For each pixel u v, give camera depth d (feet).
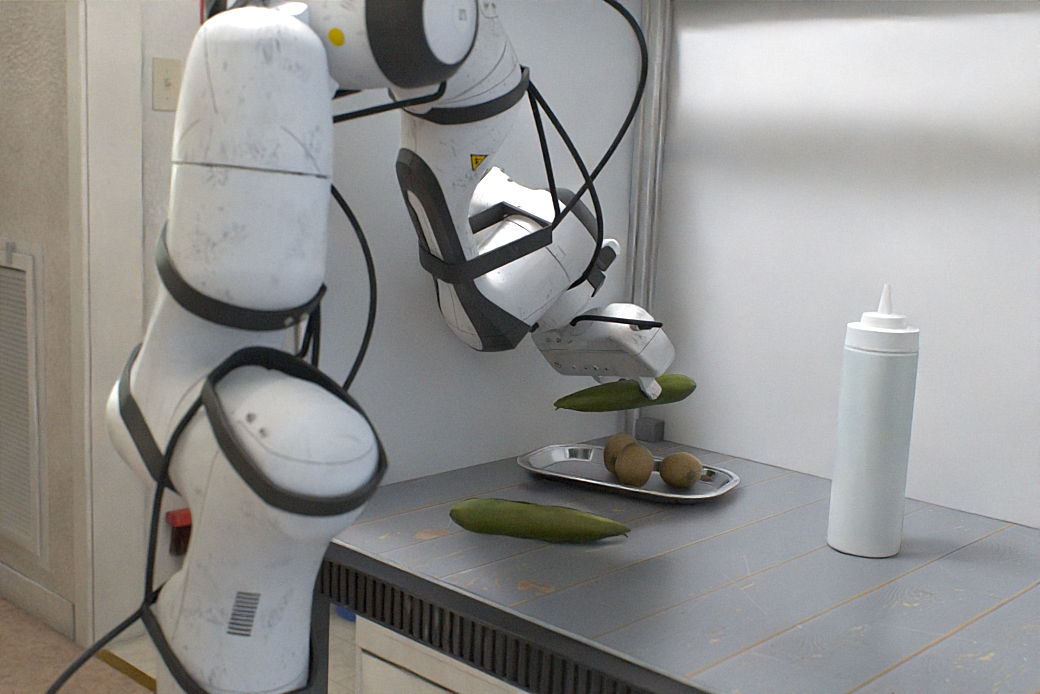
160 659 2.863
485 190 4.110
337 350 4.200
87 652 2.803
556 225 3.860
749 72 4.898
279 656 2.835
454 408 4.655
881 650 3.128
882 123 4.525
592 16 4.907
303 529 2.588
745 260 4.988
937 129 4.382
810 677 2.944
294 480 2.531
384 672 7.573
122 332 8.468
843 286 4.693
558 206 3.825
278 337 2.965
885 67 4.498
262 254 2.663
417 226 3.688
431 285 4.476
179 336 2.781
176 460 2.724
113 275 8.357
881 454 3.803
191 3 8.818
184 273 2.688
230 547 2.658
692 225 5.154
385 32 2.744
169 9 8.697
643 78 3.564
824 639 3.184
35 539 9.069
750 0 4.866
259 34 2.634
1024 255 4.208
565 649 3.071
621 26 5.046
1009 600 3.535
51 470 8.878
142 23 8.561
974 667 3.046
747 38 4.891
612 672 2.946
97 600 8.622
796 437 4.894
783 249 4.861
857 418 3.818
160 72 8.695
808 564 3.774
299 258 2.719
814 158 4.731
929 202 4.427
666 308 5.285
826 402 4.787
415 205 3.610
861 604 3.450
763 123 4.874
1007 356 4.279
